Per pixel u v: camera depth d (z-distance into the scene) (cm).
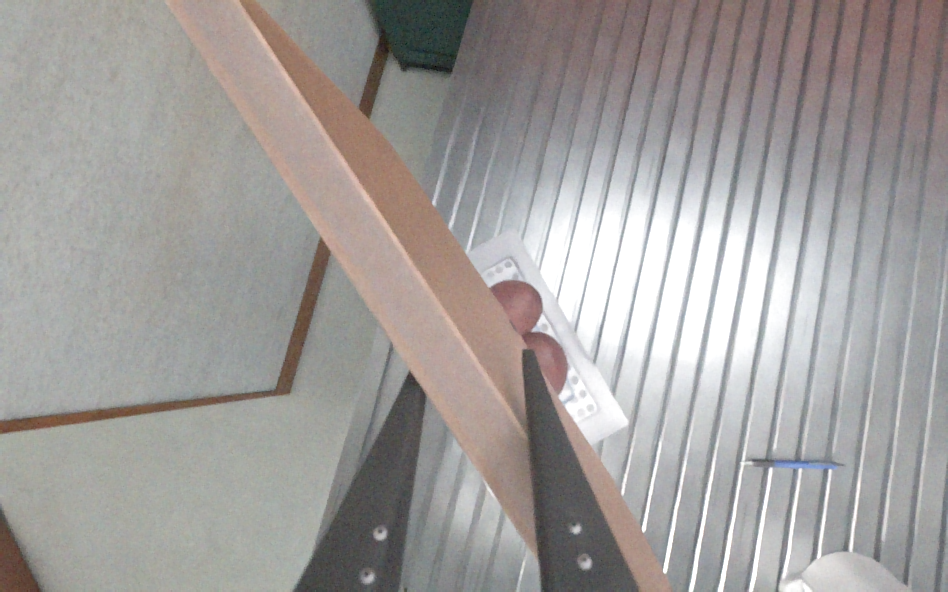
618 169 68.9
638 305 65.2
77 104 65.7
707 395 62.3
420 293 11.3
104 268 75.7
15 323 64.0
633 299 66.4
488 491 62.9
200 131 89.6
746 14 71.2
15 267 62.4
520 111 72.0
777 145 67.3
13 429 66.2
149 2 73.1
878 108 67.4
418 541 63.8
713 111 69.1
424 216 21.0
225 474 150.2
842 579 53.8
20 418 67.6
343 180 11.3
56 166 64.7
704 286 64.8
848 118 68.1
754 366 63.5
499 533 63.0
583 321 65.6
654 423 62.4
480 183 70.6
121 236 77.5
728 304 64.1
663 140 70.3
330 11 126.3
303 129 11.4
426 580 61.7
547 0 74.9
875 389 60.5
